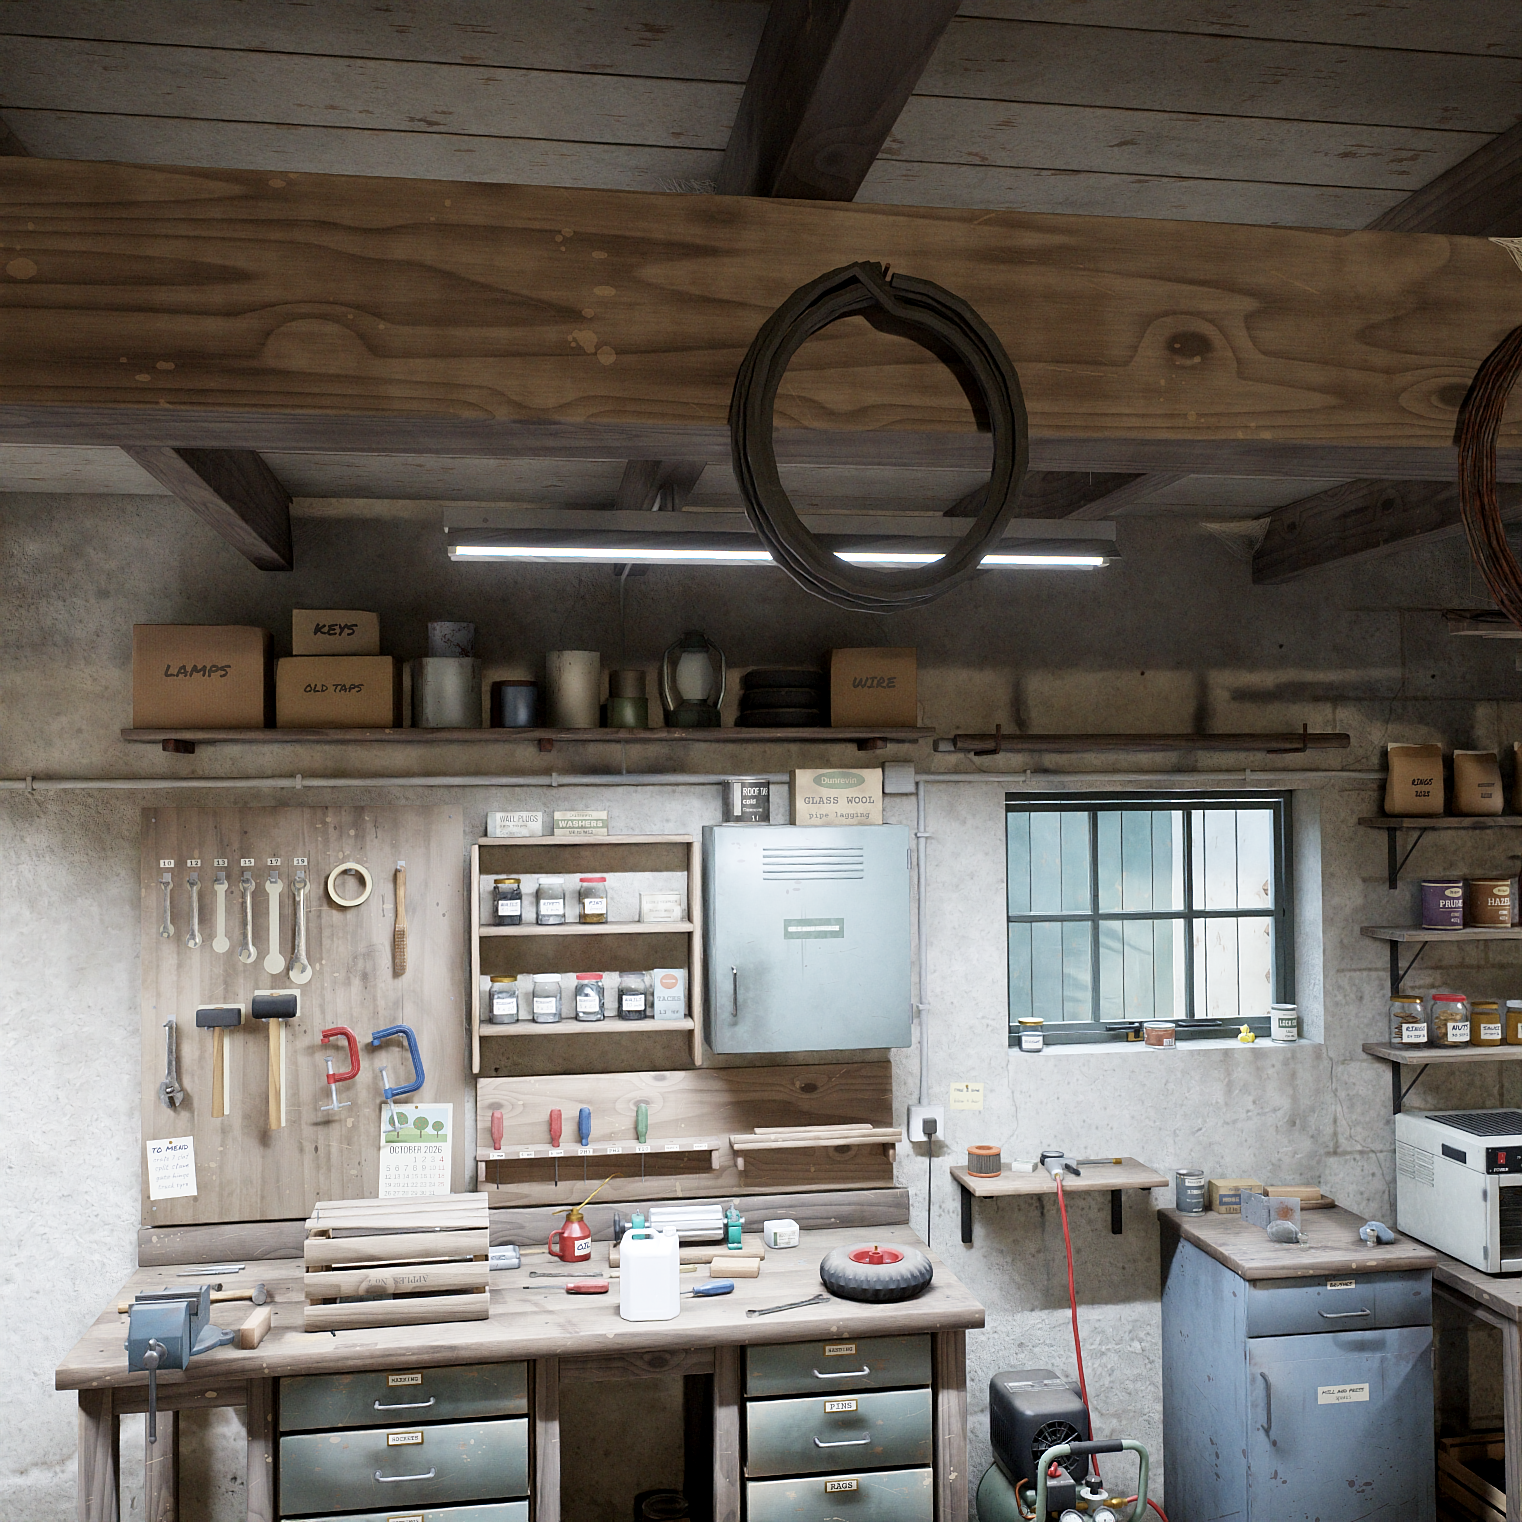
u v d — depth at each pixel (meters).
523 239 1.391
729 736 3.656
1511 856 4.262
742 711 3.922
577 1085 3.811
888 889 3.732
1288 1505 3.584
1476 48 1.534
